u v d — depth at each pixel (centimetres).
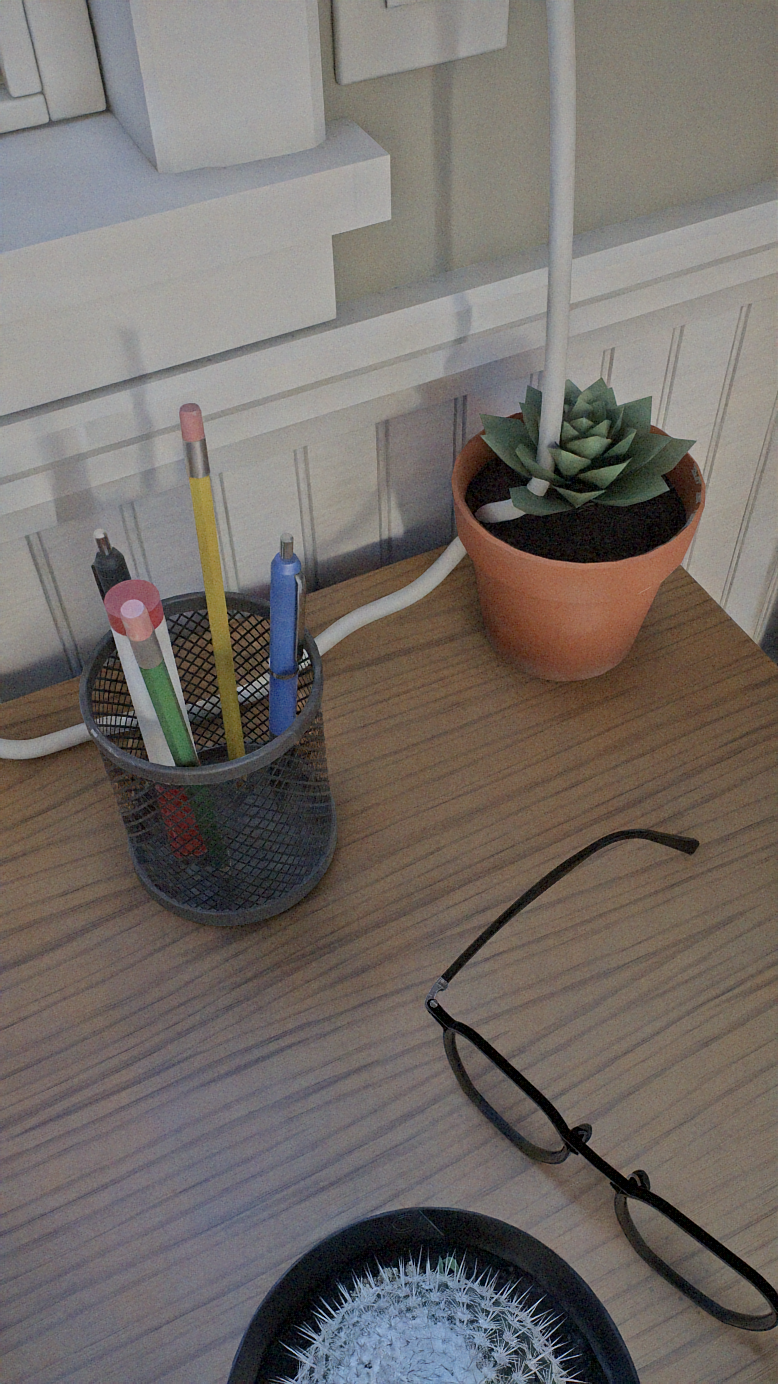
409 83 44.4
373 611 52.4
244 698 47.0
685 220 53.4
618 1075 40.9
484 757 49.8
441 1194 38.4
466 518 46.8
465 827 47.6
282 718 42.9
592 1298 29.1
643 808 48.0
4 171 41.9
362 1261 31.0
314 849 44.6
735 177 54.7
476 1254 31.0
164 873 46.1
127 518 51.8
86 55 42.9
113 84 43.0
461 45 43.7
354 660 53.5
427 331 50.0
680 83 49.8
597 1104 40.2
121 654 37.7
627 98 49.1
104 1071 41.3
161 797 43.1
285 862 43.2
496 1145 39.4
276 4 38.6
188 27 38.3
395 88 44.2
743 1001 42.5
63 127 44.0
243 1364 28.6
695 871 46.0
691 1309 36.1
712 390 63.4
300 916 45.1
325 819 47.6
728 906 45.0
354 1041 41.9
